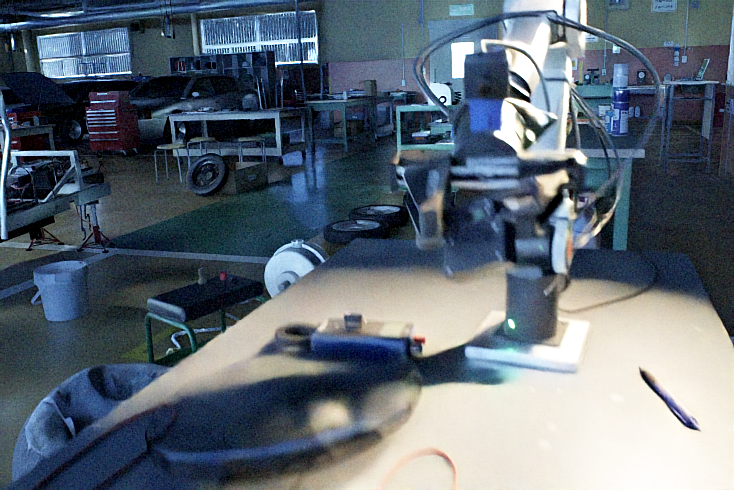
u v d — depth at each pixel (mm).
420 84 677
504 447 623
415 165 497
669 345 834
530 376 768
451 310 996
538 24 701
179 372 818
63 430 1687
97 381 1826
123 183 7645
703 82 6425
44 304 3107
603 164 2446
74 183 4582
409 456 610
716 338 848
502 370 787
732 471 566
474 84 500
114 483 589
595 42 12465
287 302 1064
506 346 822
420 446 632
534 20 710
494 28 12975
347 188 6583
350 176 7391
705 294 1015
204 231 4914
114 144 10536
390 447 632
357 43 14053
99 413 1759
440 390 743
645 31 12121
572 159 486
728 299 3023
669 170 6927
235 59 16814
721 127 11659
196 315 2085
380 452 624
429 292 1084
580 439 630
